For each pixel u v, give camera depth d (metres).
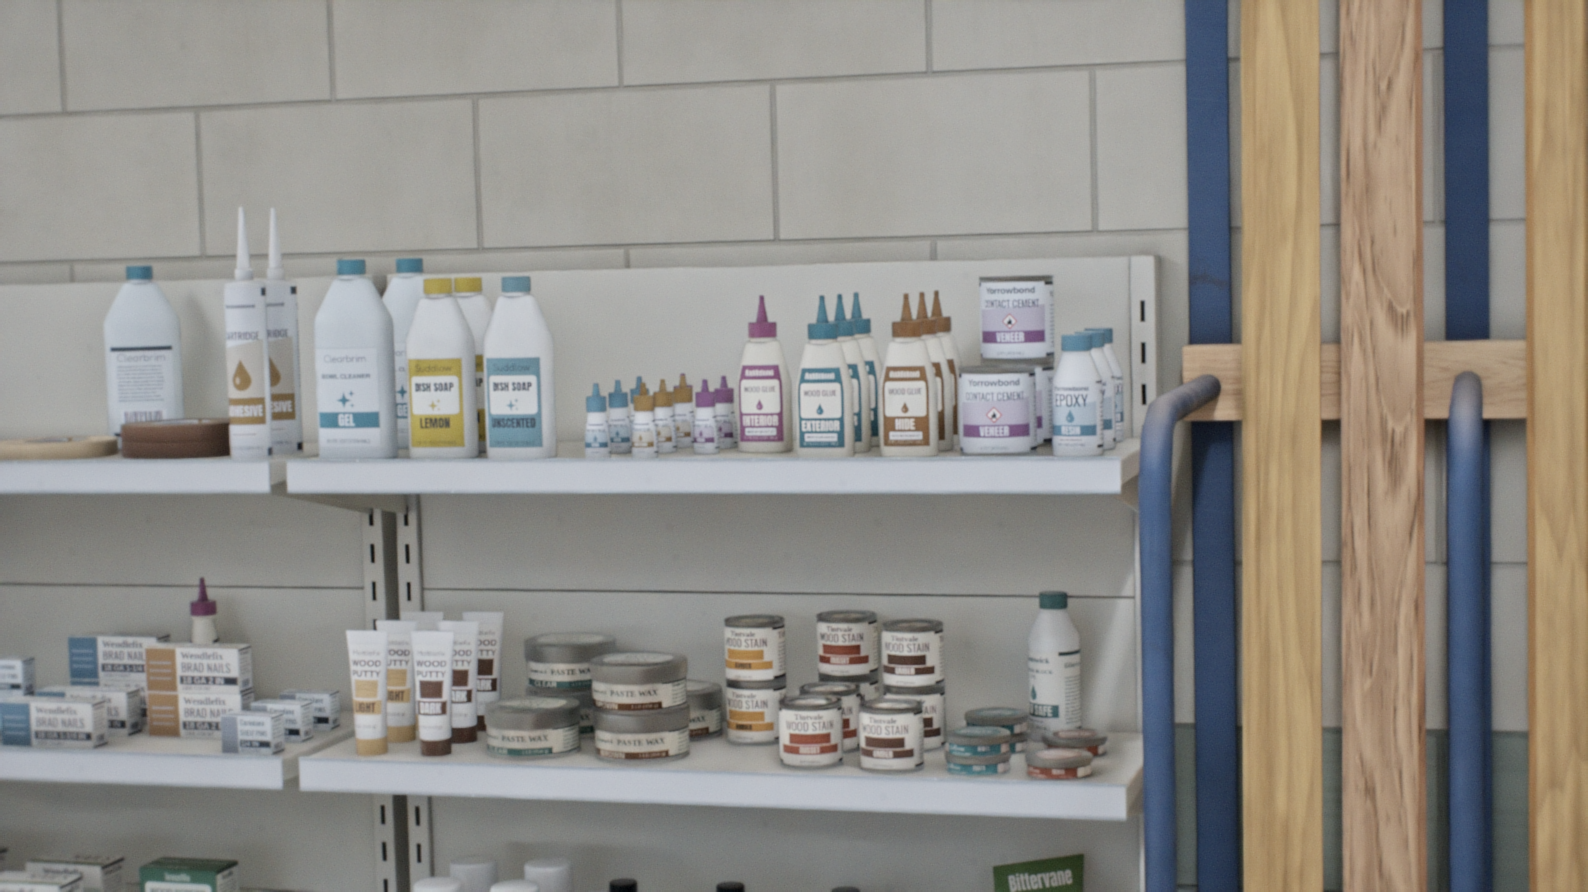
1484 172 2.877
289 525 3.289
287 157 3.303
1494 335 2.902
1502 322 2.898
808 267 3.067
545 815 3.222
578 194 3.196
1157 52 2.981
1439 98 2.897
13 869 3.447
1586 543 2.713
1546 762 2.726
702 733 3.024
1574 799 2.709
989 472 2.706
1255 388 2.831
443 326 2.907
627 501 3.156
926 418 2.765
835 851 3.119
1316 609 2.799
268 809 3.331
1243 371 2.865
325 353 2.939
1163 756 2.466
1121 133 3.001
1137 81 2.991
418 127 3.249
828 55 3.092
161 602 3.350
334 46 3.272
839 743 2.846
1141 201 3.001
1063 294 2.983
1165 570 2.454
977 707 3.054
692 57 3.140
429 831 3.261
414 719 3.067
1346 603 2.798
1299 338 2.811
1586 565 2.712
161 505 3.338
